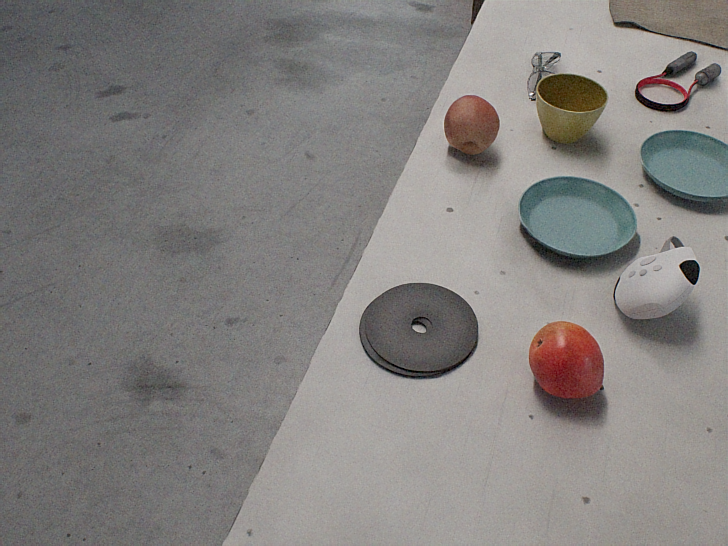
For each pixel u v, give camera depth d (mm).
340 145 2266
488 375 730
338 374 732
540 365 677
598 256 821
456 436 681
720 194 920
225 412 1586
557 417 695
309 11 2900
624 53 1178
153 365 1675
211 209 2057
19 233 1992
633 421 691
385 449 672
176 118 2376
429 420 694
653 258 763
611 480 648
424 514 627
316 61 2624
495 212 902
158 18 2871
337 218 2028
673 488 642
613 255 849
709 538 608
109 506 1431
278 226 2006
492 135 939
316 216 2034
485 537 612
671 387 718
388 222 890
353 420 694
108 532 1393
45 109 2422
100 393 1621
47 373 1659
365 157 2222
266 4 2946
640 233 875
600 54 1175
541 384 691
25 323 1764
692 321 778
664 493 638
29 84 2536
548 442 676
